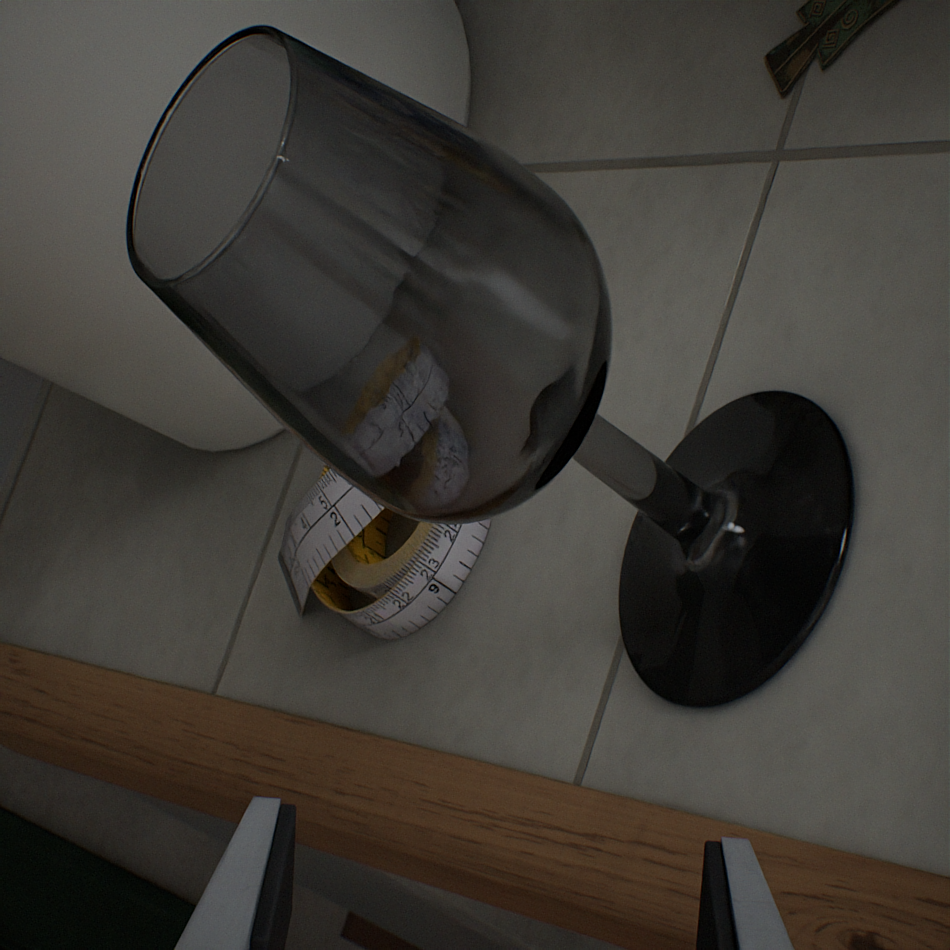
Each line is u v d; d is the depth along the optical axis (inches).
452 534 23.24
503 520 23.40
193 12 23.52
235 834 11.18
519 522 23.22
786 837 19.19
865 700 19.22
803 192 22.07
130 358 25.45
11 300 24.53
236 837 11.15
